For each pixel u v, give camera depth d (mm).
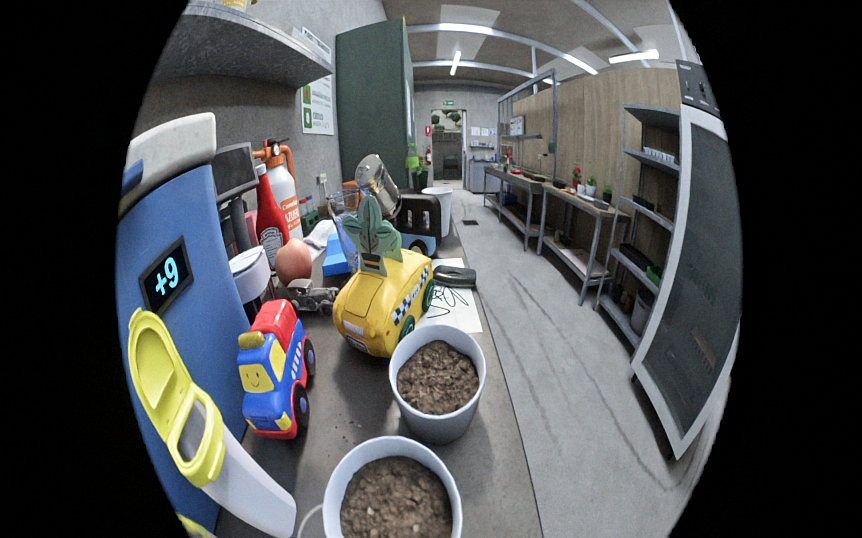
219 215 243
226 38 110
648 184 942
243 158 241
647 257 1052
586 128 1748
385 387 184
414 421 125
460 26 2424
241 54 195
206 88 155
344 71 908
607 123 1354
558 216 2724
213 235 101
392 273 214
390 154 1121
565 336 1363
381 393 178
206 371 79
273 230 348
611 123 1290
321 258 436
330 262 339
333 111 960
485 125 5676
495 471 115
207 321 90
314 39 606
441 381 156
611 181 1490
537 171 3146
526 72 3914
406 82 1047
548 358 1235
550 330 1445
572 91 1825
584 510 420
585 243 2101
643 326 911
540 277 2092
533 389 1072
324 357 210
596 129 1568
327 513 64
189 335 66
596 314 1482
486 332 237
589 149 1780
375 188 290
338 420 152
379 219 186
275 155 397
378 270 209
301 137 685
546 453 743
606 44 1380
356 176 289
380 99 995
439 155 9214
